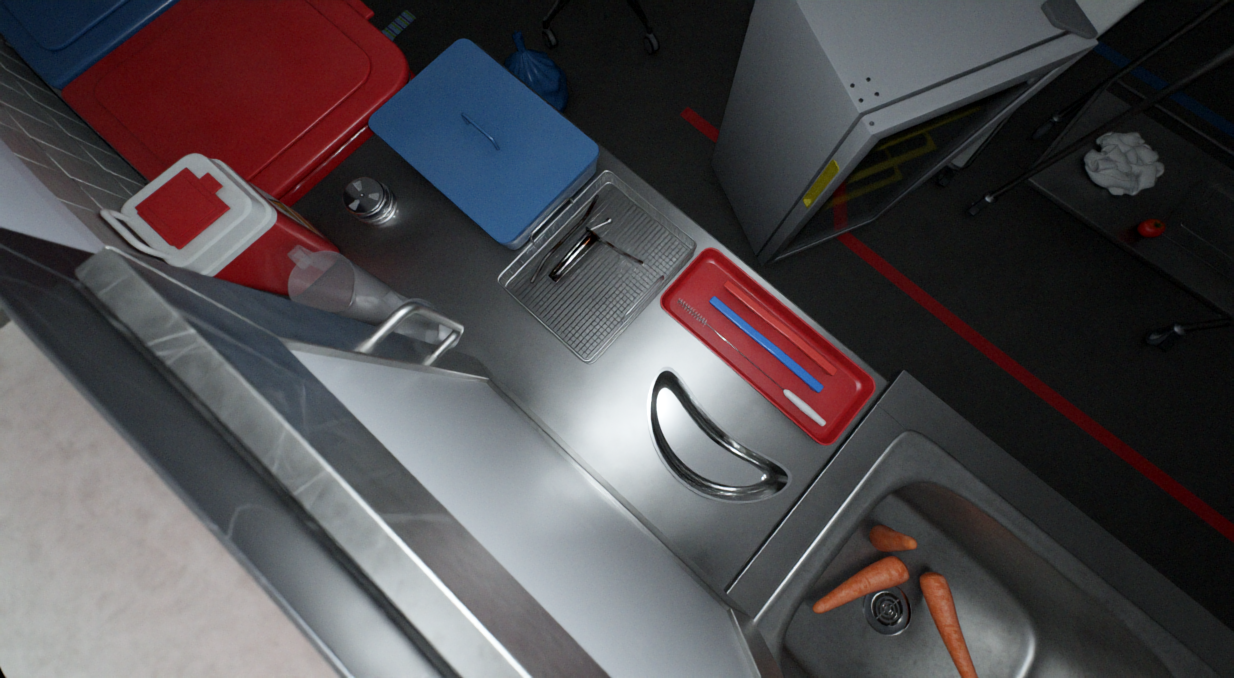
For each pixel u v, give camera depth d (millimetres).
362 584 179
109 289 202
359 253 780
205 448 178
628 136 1817
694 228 788
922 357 1647
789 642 883
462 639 175
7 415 191
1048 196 1520
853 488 706
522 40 1563
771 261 1658
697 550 689
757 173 1412
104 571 180
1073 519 698
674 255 775
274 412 192
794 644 883
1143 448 1586
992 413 1608
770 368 740
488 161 746
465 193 735
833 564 916
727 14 1925
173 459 164
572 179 739
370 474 205
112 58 835
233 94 814
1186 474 1571
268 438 190
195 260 584
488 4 1935
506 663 174
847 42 909
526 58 1611
